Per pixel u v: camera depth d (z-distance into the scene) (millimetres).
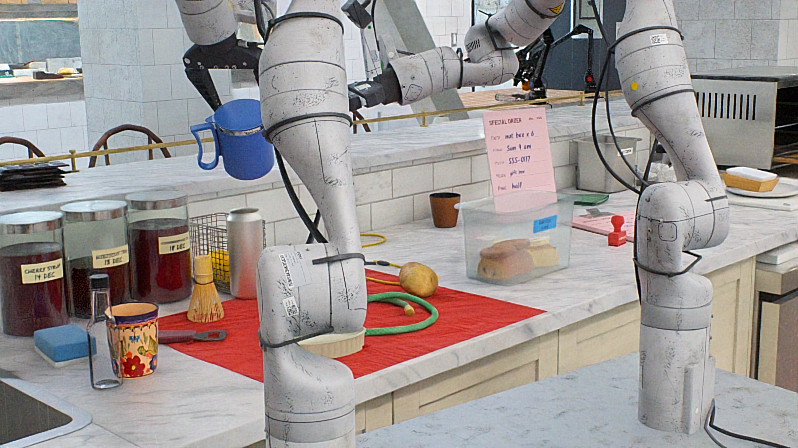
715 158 3416
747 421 1423
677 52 1392
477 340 1720
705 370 1387
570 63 9552
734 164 3372
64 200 1987
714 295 2396
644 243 1378
